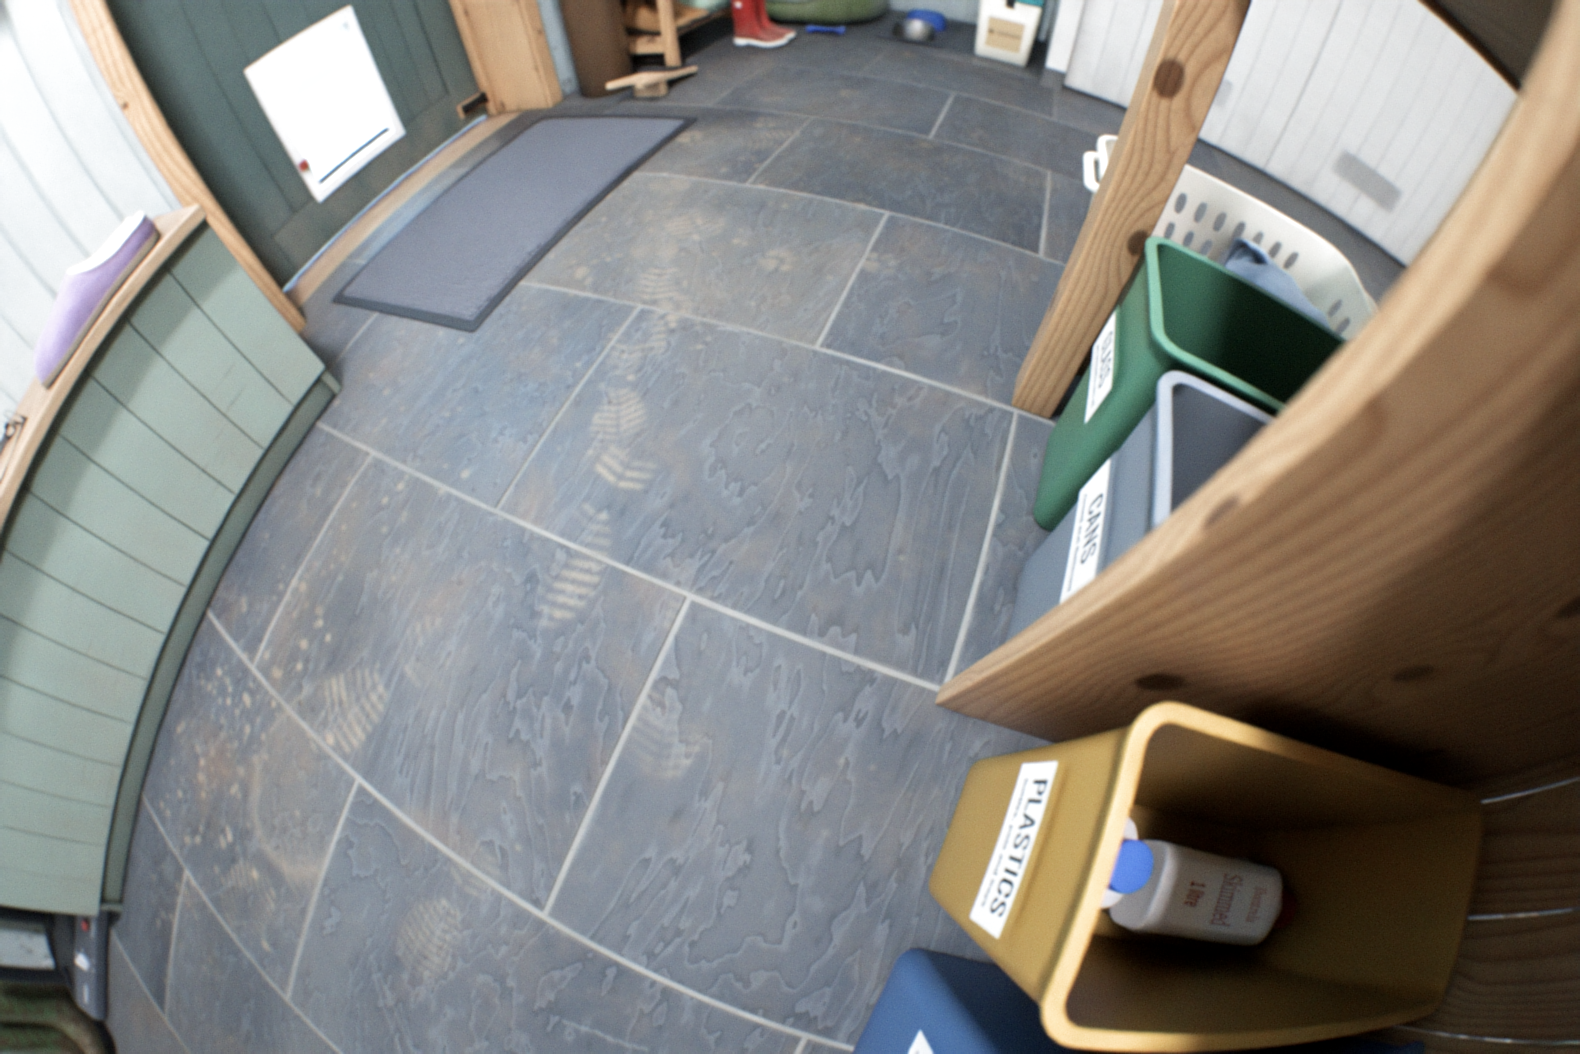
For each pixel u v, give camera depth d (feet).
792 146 3.527
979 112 3.933
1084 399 1.800
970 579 2.017
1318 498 0.388
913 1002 1.075
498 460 2.310
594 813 1.660
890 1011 1.182
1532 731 0.370
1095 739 0.928
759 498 2.190
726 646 1.928
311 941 1.297
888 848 1.600
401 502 2.230
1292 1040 0.419
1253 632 0.632
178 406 1.540
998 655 1.251
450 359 2.631
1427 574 0.357
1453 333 0.187
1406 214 3.054
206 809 1.483
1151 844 1.188
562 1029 1.279
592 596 2.016
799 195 3.183
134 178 1.200
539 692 1.849
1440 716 0.535
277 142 2.474
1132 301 1.455
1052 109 4.106
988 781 1.436
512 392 2.491
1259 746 0.713
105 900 0.931
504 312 2.774
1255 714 0.873
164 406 1.459
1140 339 1.301
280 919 1.314
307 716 1.758
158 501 1.532
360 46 2.616
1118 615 0.762
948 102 4.027
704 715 1.819
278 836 1.494
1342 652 0.559
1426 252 0.195
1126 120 1.205
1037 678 1.165
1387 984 0.503
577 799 1.678
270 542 2.148
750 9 4.459
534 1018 1.289
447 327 2.758
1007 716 1.595
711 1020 1.327
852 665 1.888
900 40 4.981
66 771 0.895
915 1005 1.051
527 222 3.177
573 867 1.570
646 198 3.239
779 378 2.465
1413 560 0.359
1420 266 0.205
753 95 4.068
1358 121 2.712
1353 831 0.967
